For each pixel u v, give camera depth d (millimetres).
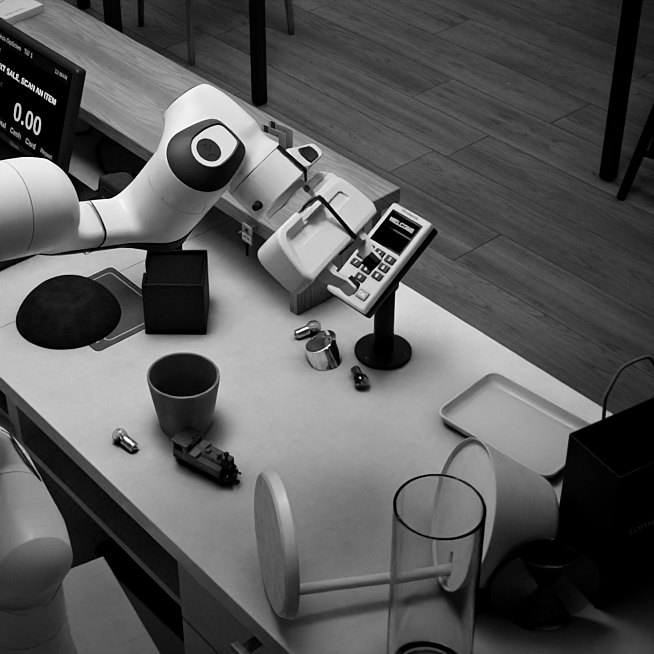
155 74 2676
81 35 2841
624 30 3961
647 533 1704
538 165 4343
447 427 2036
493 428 2023
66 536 1585
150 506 1938
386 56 5025
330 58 5039
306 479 1964
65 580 1989
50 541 1556
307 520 1898
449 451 1994
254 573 1825
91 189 2519
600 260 3903
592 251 3942
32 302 2279
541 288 3812
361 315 2272
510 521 1679
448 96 4749
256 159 1690
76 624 1921
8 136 2554
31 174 1494
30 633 1703
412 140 4517
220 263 2419
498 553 1677
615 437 1728
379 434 2032
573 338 3623
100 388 2158
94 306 2263
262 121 2497
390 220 2090
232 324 2273
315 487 1950
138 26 5362
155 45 5215
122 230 1682
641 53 4925
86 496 2278
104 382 2169
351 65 4983
